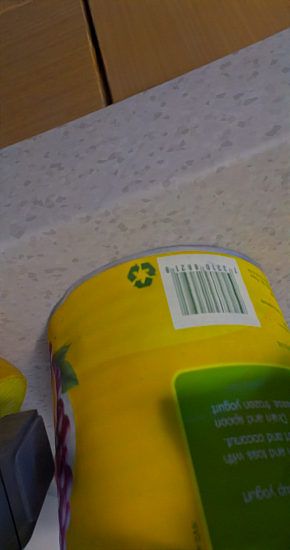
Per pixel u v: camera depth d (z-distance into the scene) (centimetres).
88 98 19.4
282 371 11.4
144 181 11.2
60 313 13.7
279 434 10.1
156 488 9.5
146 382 10.7
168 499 9.3
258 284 13.4
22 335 15.2
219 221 12.4
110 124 12.8
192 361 10.8
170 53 19.2
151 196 11.2
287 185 11.8
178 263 12.5
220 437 9.8
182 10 20.5
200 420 10.0
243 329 11.7
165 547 8.9
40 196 12.1
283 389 11.0
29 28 23.9
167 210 11.7
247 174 11.2
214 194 11.5
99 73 20.7
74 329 12.7
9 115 20.5
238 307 12.1
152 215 11.7
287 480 9.6
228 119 11.4
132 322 11.7
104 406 11.0
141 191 11.1
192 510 9.1
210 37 18.9
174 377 10.6
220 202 11.8
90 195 11.6
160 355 11.0
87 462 10.7
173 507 9.2
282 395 10.9
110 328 11.9
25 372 17.3
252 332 11.8
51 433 23.0
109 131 12.6
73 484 10.9
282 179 11.6
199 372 10.7
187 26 19.8
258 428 10.1
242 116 11.3
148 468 9.8
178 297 11.9
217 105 11.8
